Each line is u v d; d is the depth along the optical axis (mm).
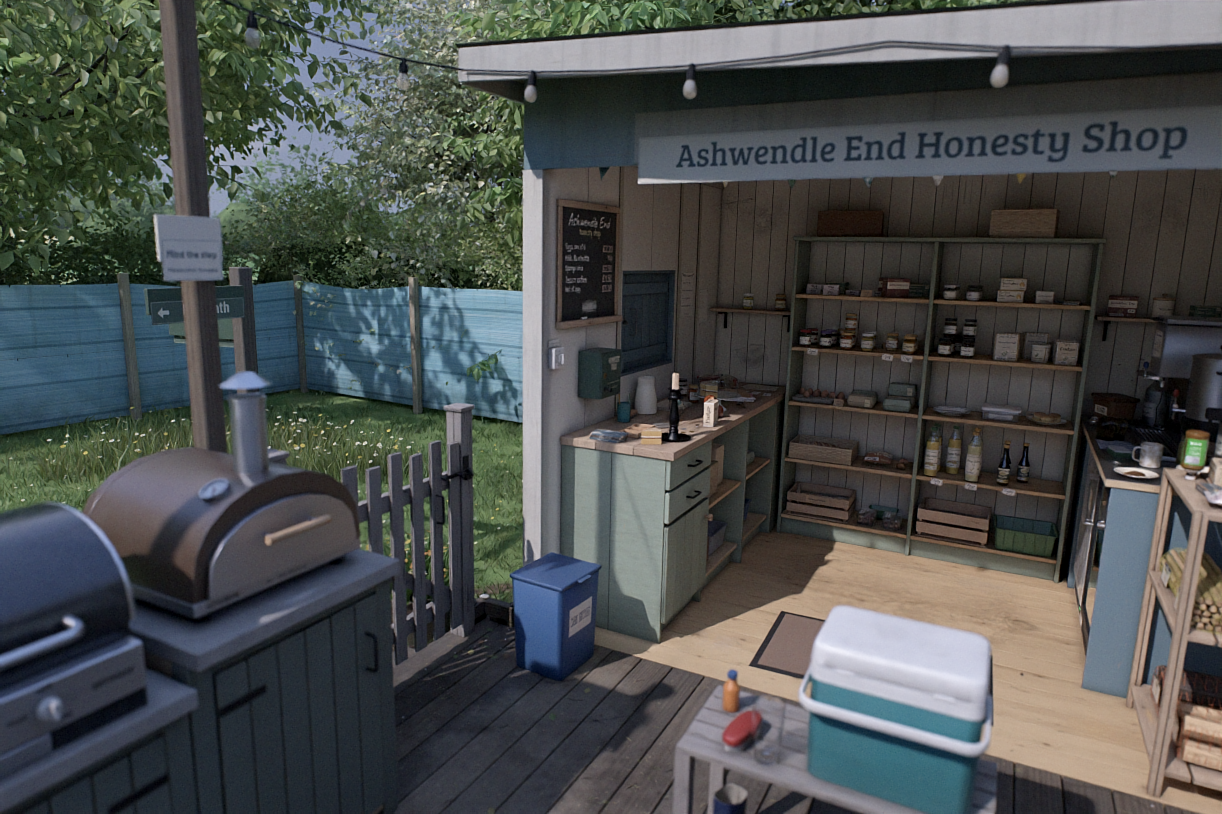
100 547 1611
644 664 3327
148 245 10930
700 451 3662
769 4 6580
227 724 1828
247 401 1935
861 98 2591
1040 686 3211
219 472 1986
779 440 4966
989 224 4427
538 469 3460
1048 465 4473
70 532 1603
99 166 8251
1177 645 2456
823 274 4899
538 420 3419
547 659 3186
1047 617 3845
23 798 1411
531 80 2781
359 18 12448
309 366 11237
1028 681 3248
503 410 9457
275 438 7524
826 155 2671
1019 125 2392
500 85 3169
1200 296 4024
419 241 11472
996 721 2959
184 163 2249
